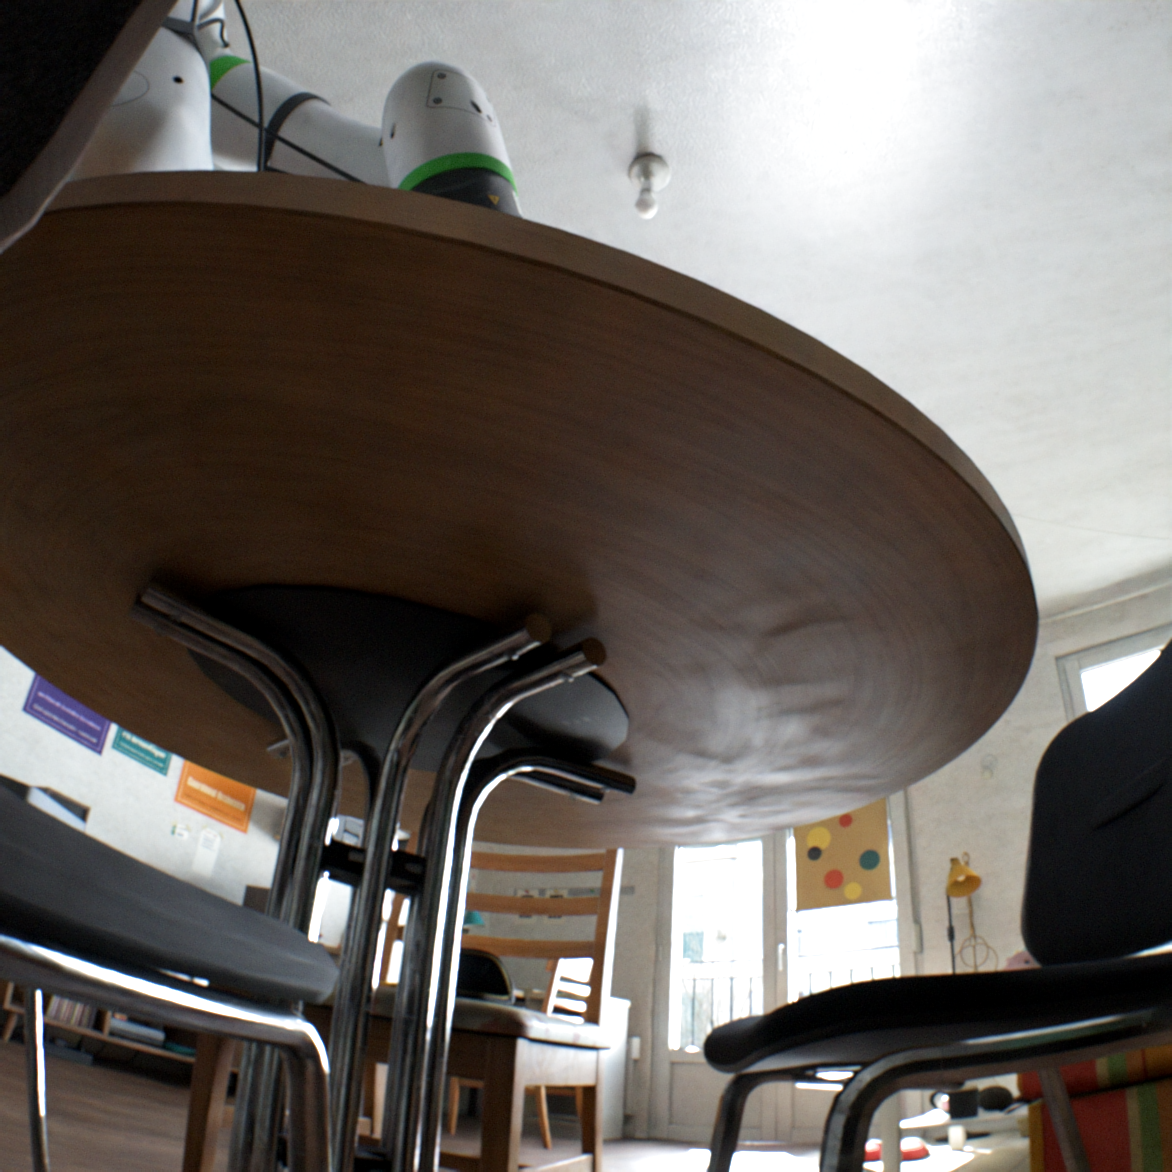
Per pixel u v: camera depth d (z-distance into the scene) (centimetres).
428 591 58.8
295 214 37.2
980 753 394.5
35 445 50.3
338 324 41.6
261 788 101.2
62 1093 127.0
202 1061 71.1
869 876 378.3
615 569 55.6
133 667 75.5
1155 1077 96.6
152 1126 129.9
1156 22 213.8
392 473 49.6
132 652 72.7
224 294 40.5
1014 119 236.9
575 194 258.1
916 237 265.8
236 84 90.6
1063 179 249.5
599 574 56.1
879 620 59.9
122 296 40.7
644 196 239.6
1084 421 322.1
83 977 18.1
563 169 252.3
